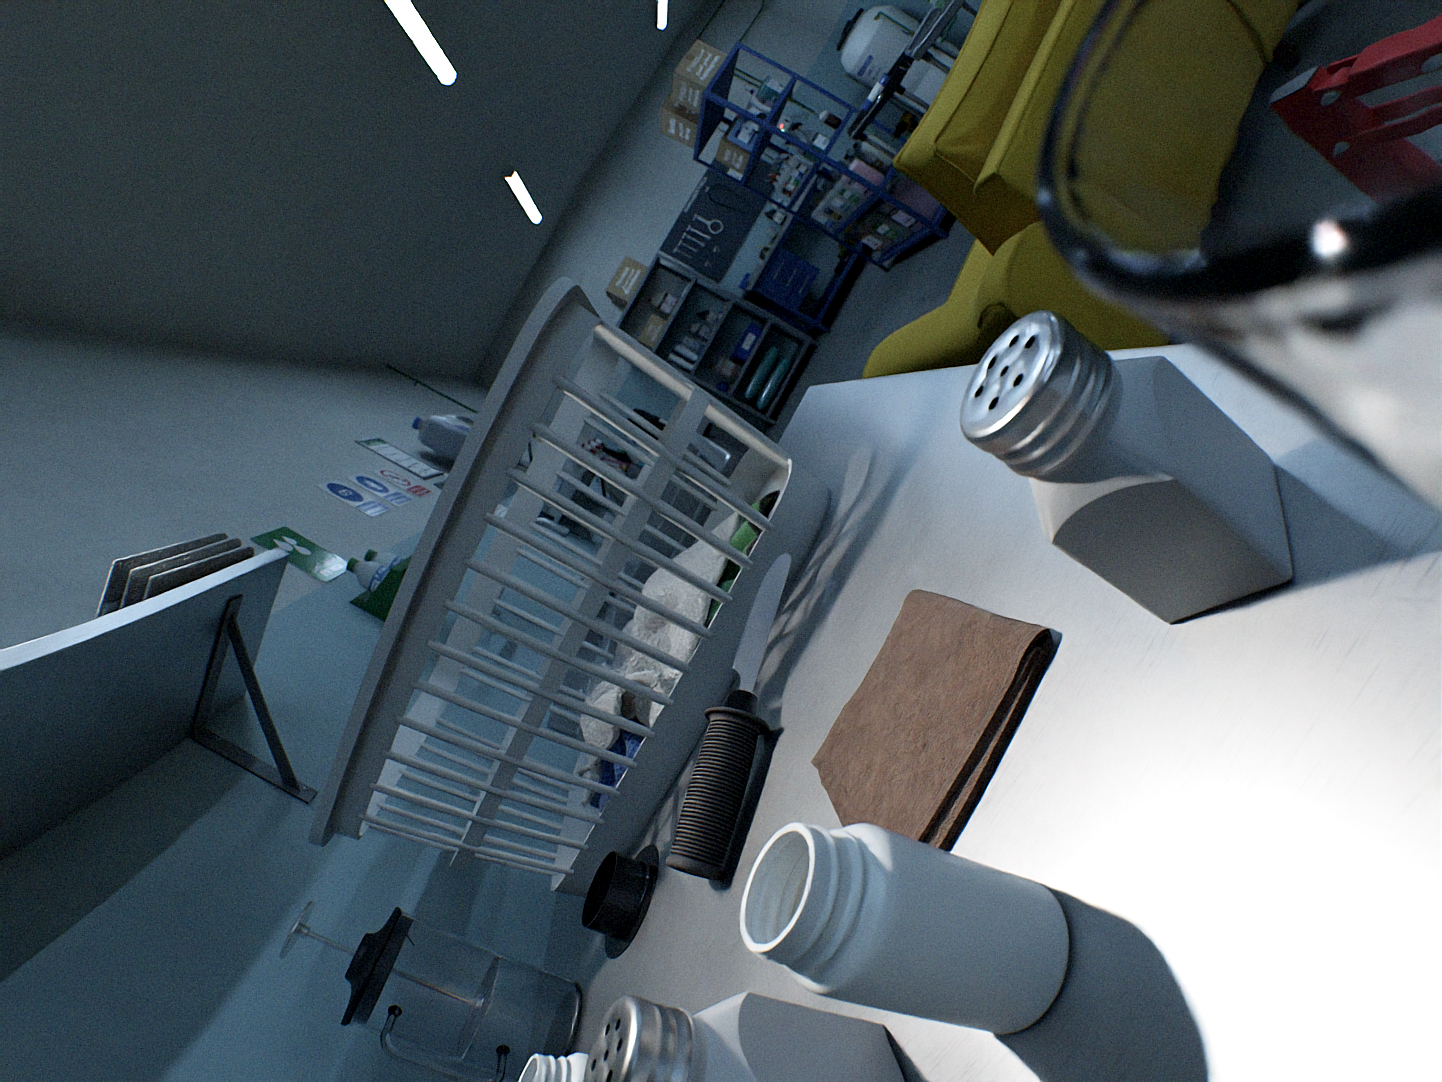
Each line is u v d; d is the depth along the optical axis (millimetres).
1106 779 173
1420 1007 93
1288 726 128
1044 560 257
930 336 1604
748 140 4126
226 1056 425
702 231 6399
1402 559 120
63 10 1317
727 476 1170
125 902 480
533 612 1738
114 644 472
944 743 246
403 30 2281
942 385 453
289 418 2077
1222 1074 108
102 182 1528
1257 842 122
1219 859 128
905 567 375
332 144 2334
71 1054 394
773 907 165
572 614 520
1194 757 148
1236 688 146
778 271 5921
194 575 611
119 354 1675
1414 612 114
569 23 3651
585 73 4450
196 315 2112
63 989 418
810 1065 163
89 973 430
